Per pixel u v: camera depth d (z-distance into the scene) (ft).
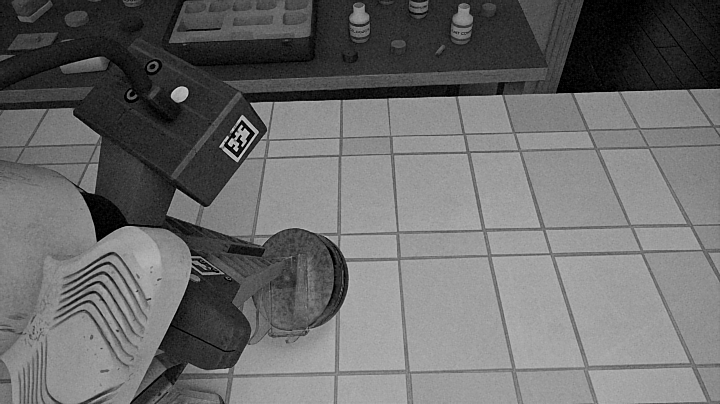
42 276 0.577
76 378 0.544
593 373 1.442
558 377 1.438
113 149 0.740
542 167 1.964
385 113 2.197
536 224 1.788
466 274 1.665
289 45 3.109
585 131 2.087
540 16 5.229
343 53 3.160
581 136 2.069
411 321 1.562
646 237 1.738
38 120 2.234
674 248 1.706
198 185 0.729
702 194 1.854
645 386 1.415
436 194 1.891
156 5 3.715
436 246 1.740
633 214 1.804
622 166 1.955
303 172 1.984
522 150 2.027
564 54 5.520
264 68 3.173
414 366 1.471
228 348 0.730
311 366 1.480
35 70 0.526
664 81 7.037
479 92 5.898
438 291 1.627
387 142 2.079
